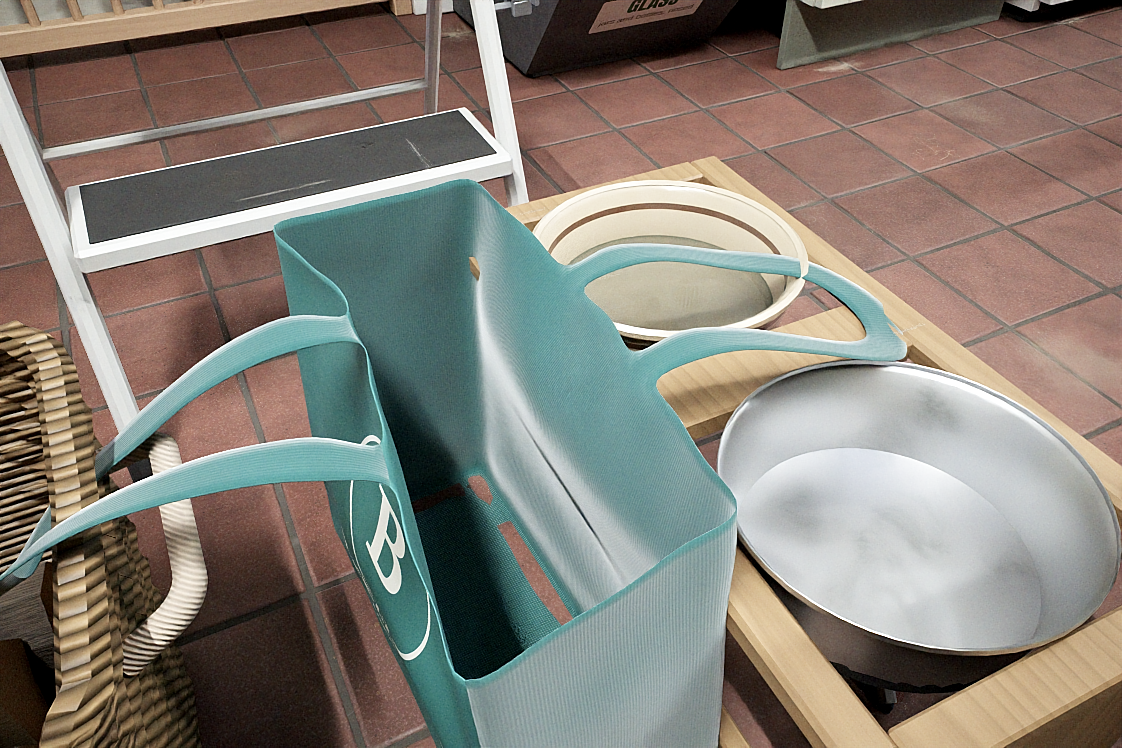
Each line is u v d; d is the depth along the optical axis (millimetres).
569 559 711
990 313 1028
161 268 1096
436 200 643
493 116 854
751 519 558
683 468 451
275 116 1058
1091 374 945
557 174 1271
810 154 1313
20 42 1491
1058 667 425
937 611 508
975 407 560
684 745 511
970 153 1312
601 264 586
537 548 769
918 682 464
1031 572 528
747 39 1648
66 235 733
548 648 367
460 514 801
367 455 435
